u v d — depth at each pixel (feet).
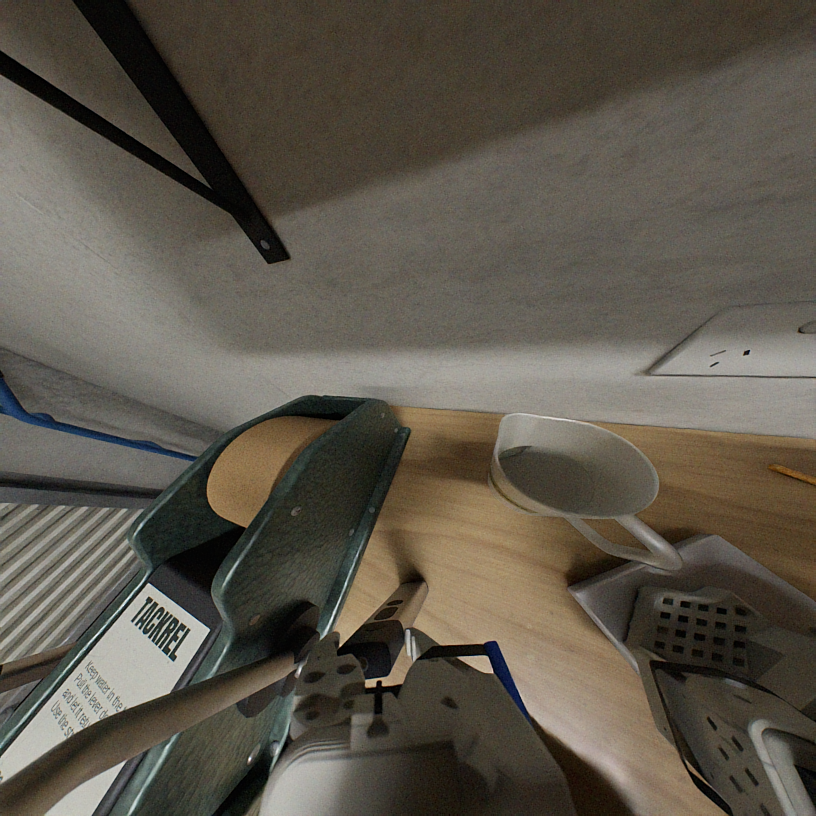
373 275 0.577
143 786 0.294
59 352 2.026
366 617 0.659
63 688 0.385
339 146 0.376
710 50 0.240
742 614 0.458
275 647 0.435
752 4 0.217
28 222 0.698
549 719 0.475
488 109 0.308
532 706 0.491
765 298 0.423
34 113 0.438
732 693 0.290
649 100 0.274
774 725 0.248
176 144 0.428
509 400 0.951
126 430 3.473
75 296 1.044
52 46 0.352
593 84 0.273
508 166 0.350
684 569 0.544
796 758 0.234
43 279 0.977
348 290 0.638
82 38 0.338
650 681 0.386
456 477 0.889
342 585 0.673
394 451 0.967
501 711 0.196
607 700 0.475
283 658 0.419
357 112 0.338
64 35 0.339
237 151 0.415
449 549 0.728
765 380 0.577
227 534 0.646
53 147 0.485
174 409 3.435
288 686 0.430
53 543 2.897
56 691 0.385
